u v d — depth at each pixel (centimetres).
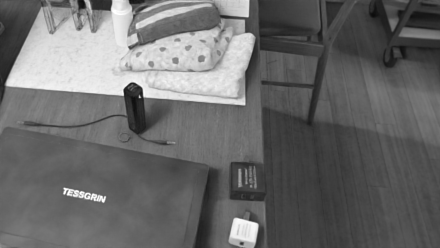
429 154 157.6
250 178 64.4
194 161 69.8
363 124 166.4
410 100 174.1
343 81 180.8
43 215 59.4
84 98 78.4
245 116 75.8
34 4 95.9
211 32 79.8
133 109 67.1
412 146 159.9
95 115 75.9
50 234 57.6
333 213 142.8
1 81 78.2
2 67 83.4
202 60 74.1
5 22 92.0
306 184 149.7
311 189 148.4
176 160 65.2
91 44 87.2
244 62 78.9
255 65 83.8
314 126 165.7
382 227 139.7
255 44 87.7
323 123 166.6
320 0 149.7
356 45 194.9
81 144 67.0
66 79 81.0
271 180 150.7
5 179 63.0
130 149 71.3
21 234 57.6
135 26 81.2
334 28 128.7
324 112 170.1
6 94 79.0
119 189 61.9
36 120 75.2
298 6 141.7
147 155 65.7
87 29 90.1
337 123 166.7
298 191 147.9
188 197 61.1
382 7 185.1
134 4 96.0
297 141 161.2
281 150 158.7
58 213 59.6
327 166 154.3
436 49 193.3
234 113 76.2
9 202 60.6
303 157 156.7
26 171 63.8
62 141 67.4
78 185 62.3
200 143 72.1
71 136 73.0
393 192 147.7
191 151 71.1
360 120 167.6
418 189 148.5
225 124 74.6
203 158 70.2
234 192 63.4
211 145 71.8
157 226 58.4
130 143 72.1
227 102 77.4
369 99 174.5
